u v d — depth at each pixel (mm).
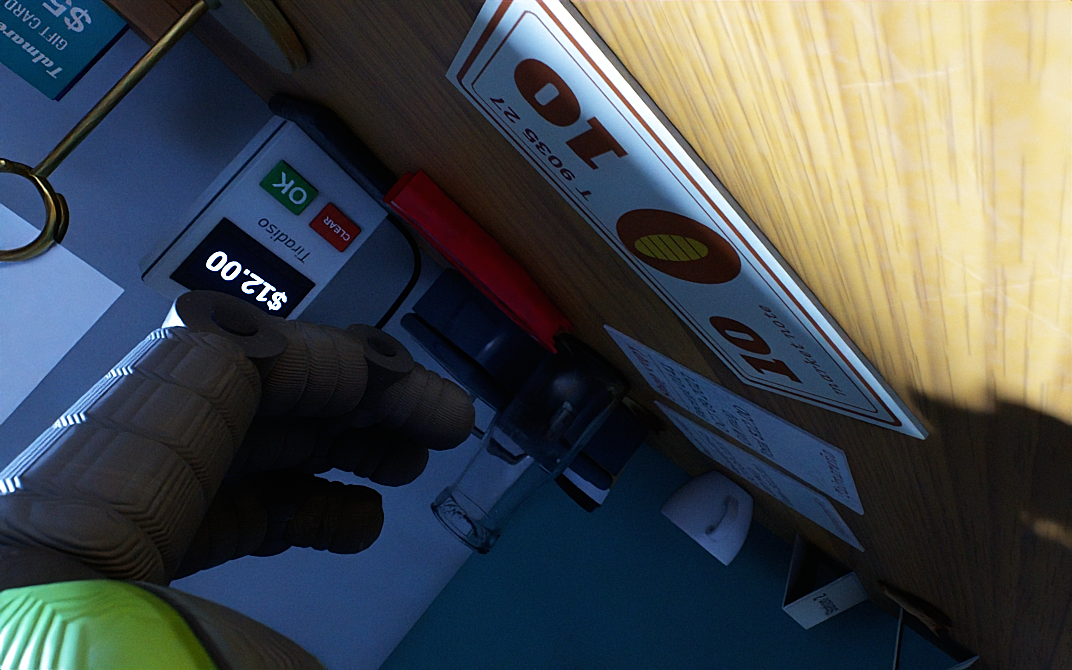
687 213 124
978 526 166
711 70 85
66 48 312
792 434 212
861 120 74
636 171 124
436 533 781
